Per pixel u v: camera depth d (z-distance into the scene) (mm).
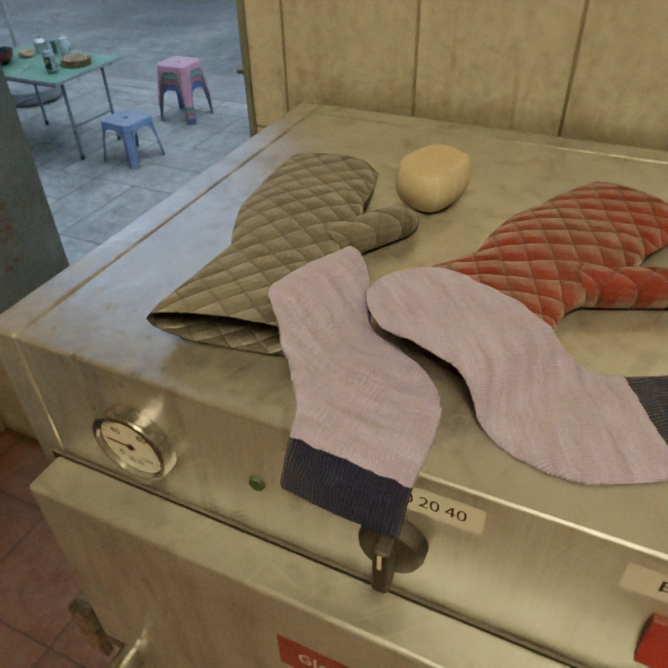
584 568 366
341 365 437
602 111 773
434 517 399
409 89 860
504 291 469
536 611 412
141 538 509
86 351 478
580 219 549
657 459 376
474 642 435
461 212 636
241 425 431
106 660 1524
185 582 522
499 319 431
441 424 412
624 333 480
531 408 410
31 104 4642
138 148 4002
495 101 821
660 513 355
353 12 831
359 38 848
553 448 384
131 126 3650
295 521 476
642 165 712
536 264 498
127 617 646
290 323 432
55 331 499
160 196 3466
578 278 489
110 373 465
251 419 422
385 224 566
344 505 393
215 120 4357
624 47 724
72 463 568
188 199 673
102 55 3887
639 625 375
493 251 516
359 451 389
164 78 4188
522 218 558
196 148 3983
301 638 488
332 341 447
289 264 506
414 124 826
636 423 399
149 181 3618
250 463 455
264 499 477
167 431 479
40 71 3653
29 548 1769
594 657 414
